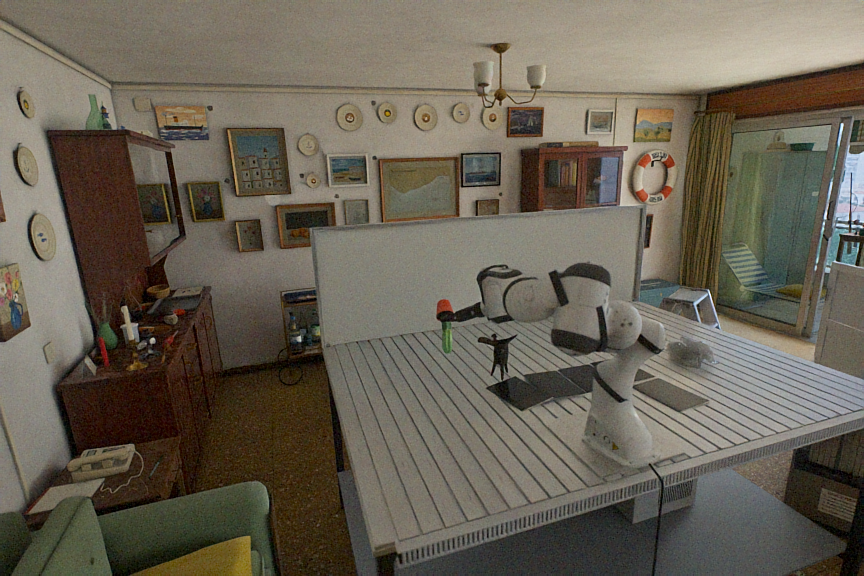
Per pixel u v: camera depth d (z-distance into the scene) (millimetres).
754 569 1711
